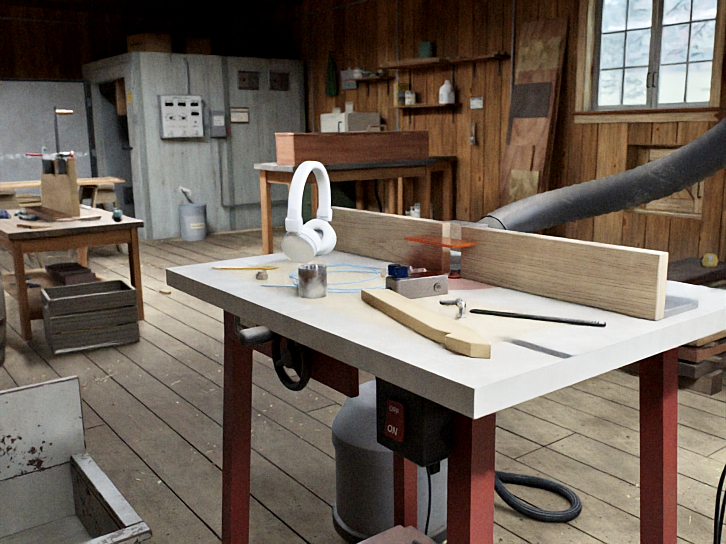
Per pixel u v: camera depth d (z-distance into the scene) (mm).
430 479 1797
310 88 8518
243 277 1234
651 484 1112
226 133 7931
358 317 963
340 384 1011
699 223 4888
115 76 7691
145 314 4522
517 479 2302
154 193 7552
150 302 4838
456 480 849
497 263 1126
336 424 1934
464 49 6432
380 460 1814
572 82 5560
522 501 2210
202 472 2427
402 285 1043
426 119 6961
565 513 2082
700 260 3883
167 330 4153
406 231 1297
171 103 7403
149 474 2419
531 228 1271
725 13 4553
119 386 3256
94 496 1783
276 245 7124
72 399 1934
